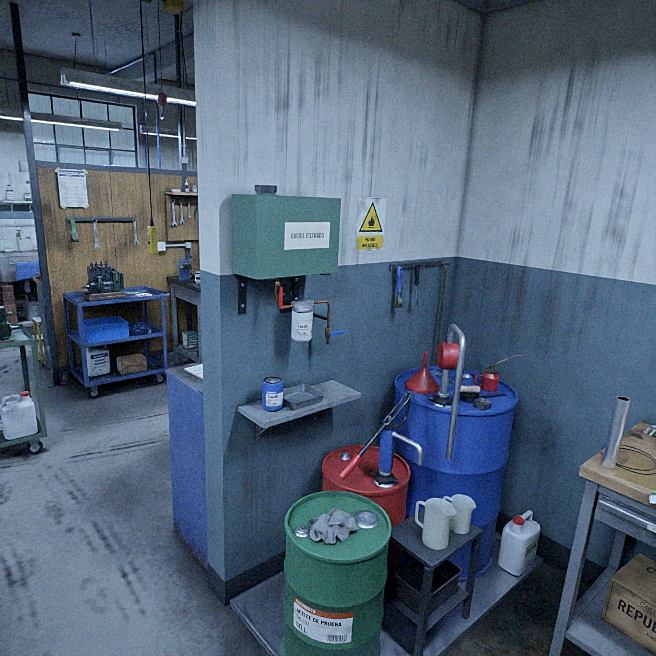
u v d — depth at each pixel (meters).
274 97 1.719
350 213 2.076
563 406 2.314
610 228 2.052
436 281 2.578
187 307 5.020
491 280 2.503
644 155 1.923
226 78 1.592
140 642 1.953
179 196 4.657
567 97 2.104
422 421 2.175
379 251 2.245
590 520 1.718
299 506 1.919
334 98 1.885
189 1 3.999
